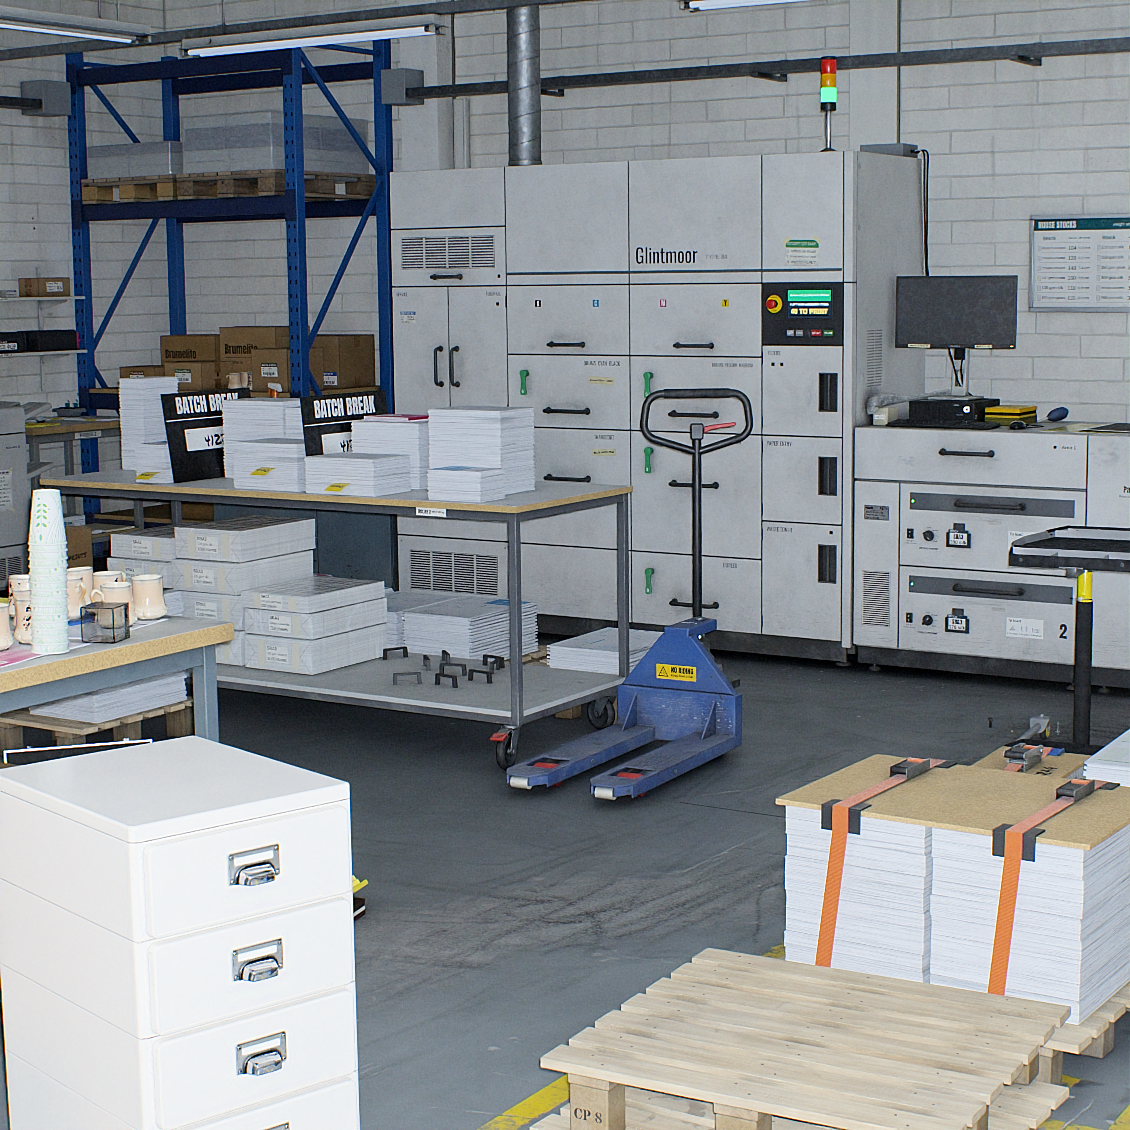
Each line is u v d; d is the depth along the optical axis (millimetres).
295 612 7356
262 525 7622
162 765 3151
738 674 8304
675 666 6944
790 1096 3298
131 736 7025
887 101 10076
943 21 9881
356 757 6925
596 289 8739
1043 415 9864
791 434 8330
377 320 11944
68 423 11282
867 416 8310
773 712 7568
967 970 4103
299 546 7772
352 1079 3087
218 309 12589
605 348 8751
